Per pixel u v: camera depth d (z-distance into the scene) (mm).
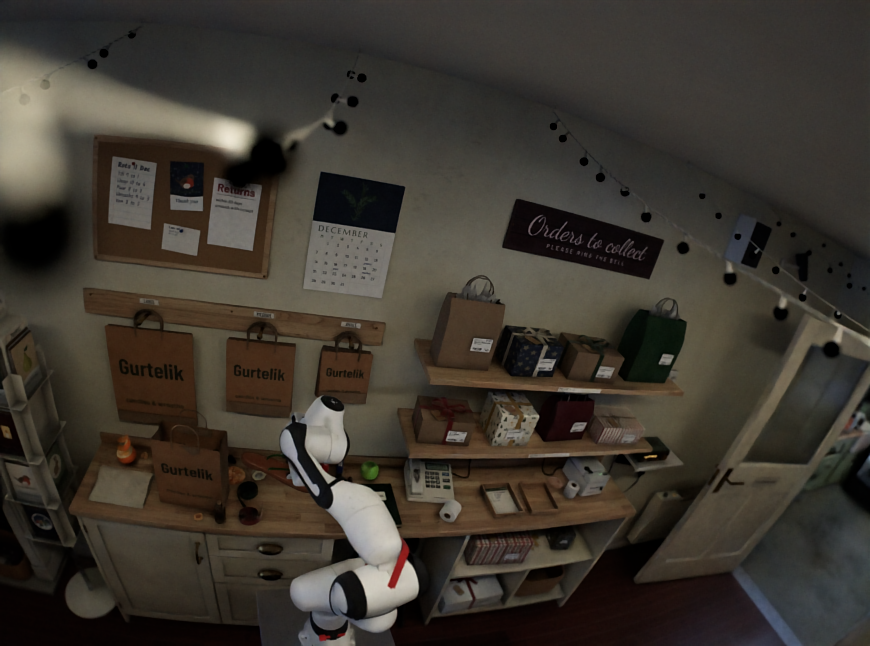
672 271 1758
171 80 1021
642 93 728
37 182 56
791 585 2548
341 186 1286
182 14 808
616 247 1618
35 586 1410
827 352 406
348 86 1163
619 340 1855
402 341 1594
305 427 1038
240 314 1376
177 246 1221
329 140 1223
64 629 1332
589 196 1506
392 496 1665
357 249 1389
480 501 1777
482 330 1420
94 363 1325
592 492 1934
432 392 1731
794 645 2019
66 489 1259
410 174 1329
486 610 2073
